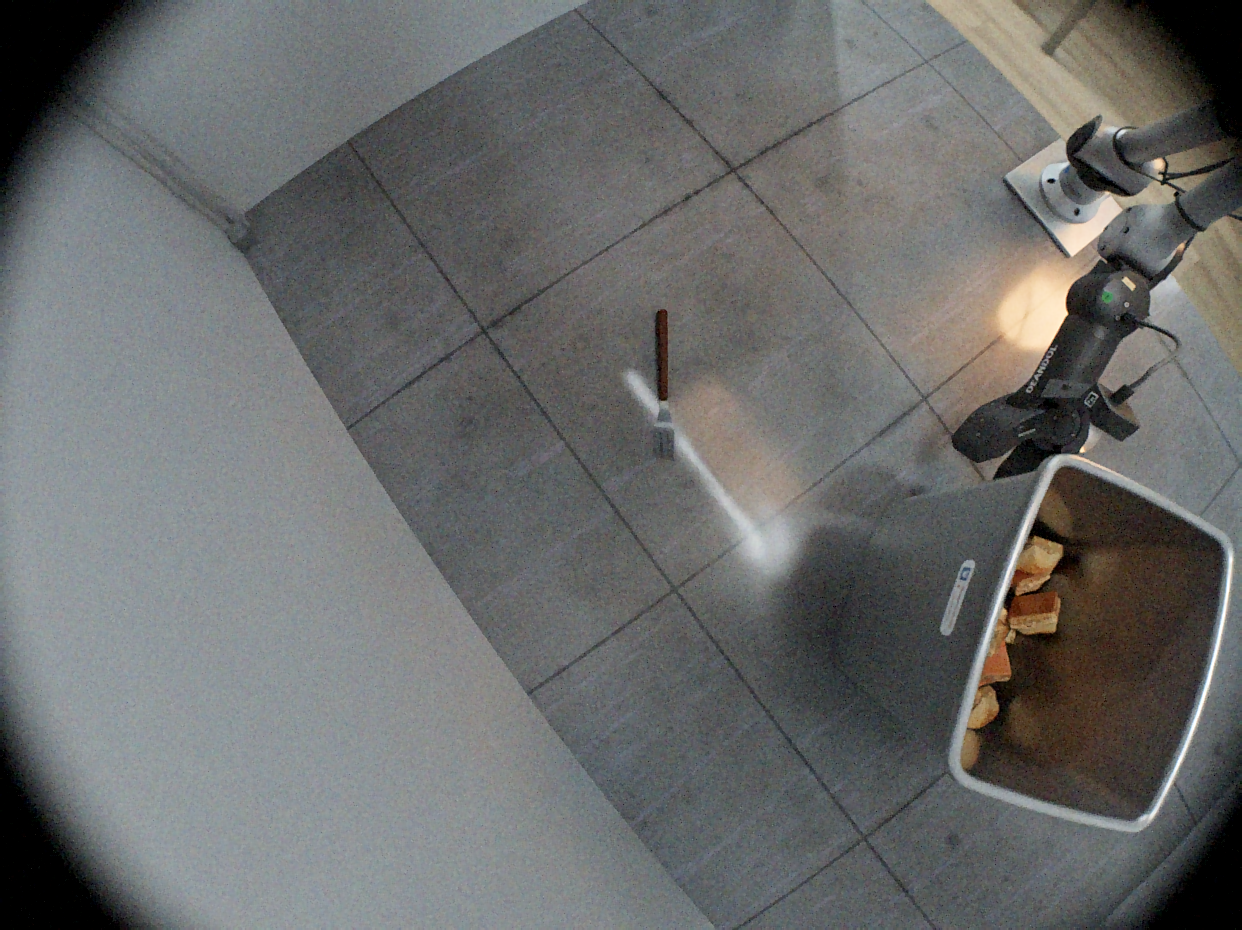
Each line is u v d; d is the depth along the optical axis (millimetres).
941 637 420
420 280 698
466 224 708
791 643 645
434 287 697
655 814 620
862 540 660
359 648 392
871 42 750
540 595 651
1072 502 439
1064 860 607
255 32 507
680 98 733
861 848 614
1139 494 369
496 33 717
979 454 552
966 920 599
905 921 601
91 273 339
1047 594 545
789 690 639
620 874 502
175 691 221
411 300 695
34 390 236
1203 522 364
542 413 677
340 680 345
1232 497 667
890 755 628
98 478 252
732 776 626
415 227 708
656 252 703
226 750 226
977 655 355
